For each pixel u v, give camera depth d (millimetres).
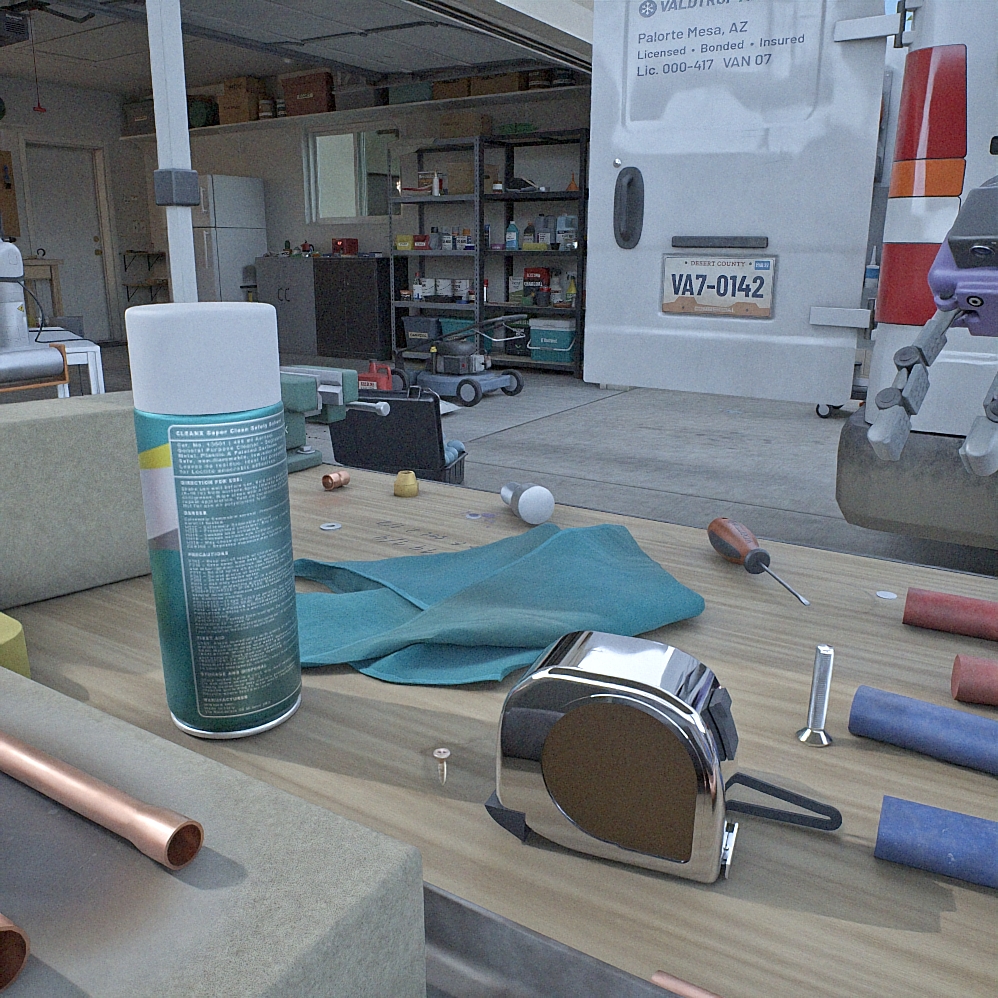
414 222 7722
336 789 349
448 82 6848
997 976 255
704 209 2284
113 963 175
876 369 2031
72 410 529
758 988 253
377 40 5472
